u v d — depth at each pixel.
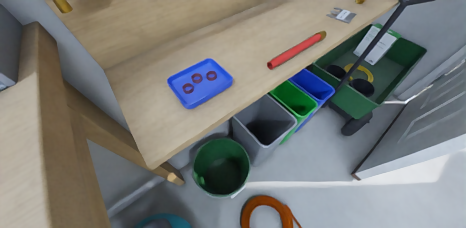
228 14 0.418
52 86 0.170
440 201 0.834
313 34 0.369
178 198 0.898
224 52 0.338
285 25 0.393
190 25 0.374
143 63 0.327
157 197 0.903
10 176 0.099
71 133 0.155
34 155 0.107
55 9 0.221
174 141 0.230
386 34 0.961
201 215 0.850
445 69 0.939
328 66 0.962
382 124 1.118
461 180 0.886
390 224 0.792
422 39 0.967
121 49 0.316
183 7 0.336
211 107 0.261
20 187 0.095
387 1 0.468
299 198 0.881
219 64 0.318
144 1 0.285
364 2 0.462
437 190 0.866
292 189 0.908
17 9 0.207
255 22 0.403
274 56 0.327
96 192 0.200
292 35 0.368
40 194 0.093
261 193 0.902
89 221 0.112
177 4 0.324
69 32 0.262
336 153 1.014
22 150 0.110
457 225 0.764
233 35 0.373
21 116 0.127
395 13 0.488
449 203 0.824
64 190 0.108
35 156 0.107
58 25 0.247
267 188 0.915
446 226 0.767
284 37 0.364
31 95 0.139
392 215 0.814
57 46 0.264
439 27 0.877
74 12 0.236
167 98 0.274
